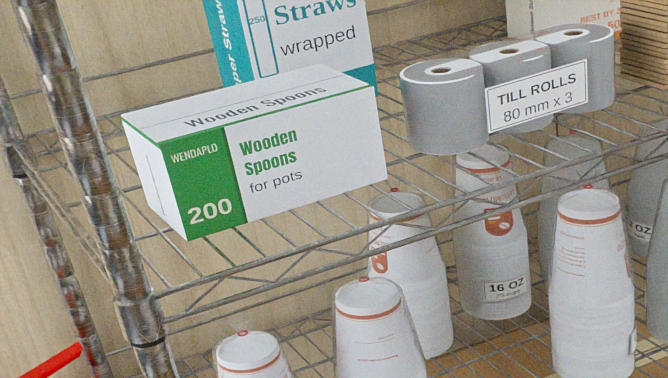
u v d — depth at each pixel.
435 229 0.810
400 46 1.254
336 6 0.981
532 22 1.135
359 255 0.786
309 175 0.814
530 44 0.916
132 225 1.196
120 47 1.095
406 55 1.264
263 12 0.946
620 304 1.080
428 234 0.808
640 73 0.993
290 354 1.393
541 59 0.883
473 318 1.524
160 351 0.739
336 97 0.795
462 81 0.850
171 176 0.756
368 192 1.331
